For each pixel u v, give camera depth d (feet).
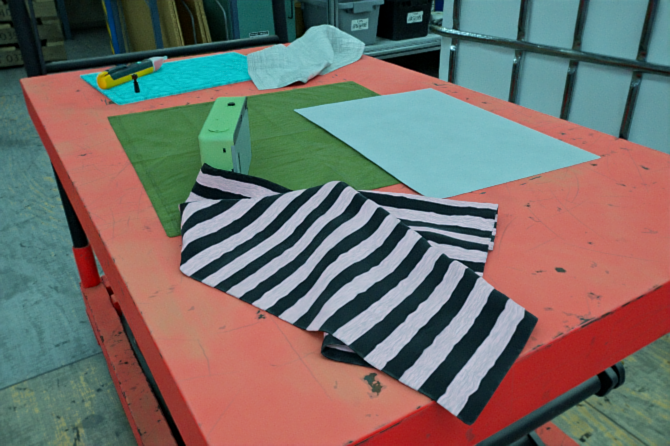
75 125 2.297
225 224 1.508
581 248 1.424
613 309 1.213
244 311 1.220
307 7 9.757
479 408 0.988
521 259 1.384
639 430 3.529
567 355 1.184
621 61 4.392
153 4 7.383
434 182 1.770
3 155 7.675
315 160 1.936
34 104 2.555
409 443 1.005
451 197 1.683
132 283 1.317
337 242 1.393
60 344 4.305
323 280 1.275
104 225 1.562
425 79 2.834
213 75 2.907
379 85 2.750
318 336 1.145
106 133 2.209
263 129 2.215
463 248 1.400
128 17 9.119
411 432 0.994
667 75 4.179
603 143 2.045
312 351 1.107
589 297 1.246
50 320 4.560
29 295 4.861
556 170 1.843
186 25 8.379
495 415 1.126
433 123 2.243
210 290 1.289
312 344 1.125
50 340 4.347
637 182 1.756
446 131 2.162
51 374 4.027
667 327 1.399
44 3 11.750
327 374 1.052
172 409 1.170
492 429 1.142
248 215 1.551
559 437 2.654
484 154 1.957
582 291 1.266
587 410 3.674
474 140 2.076
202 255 1.388
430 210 1.557
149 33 8.445
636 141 4.608
